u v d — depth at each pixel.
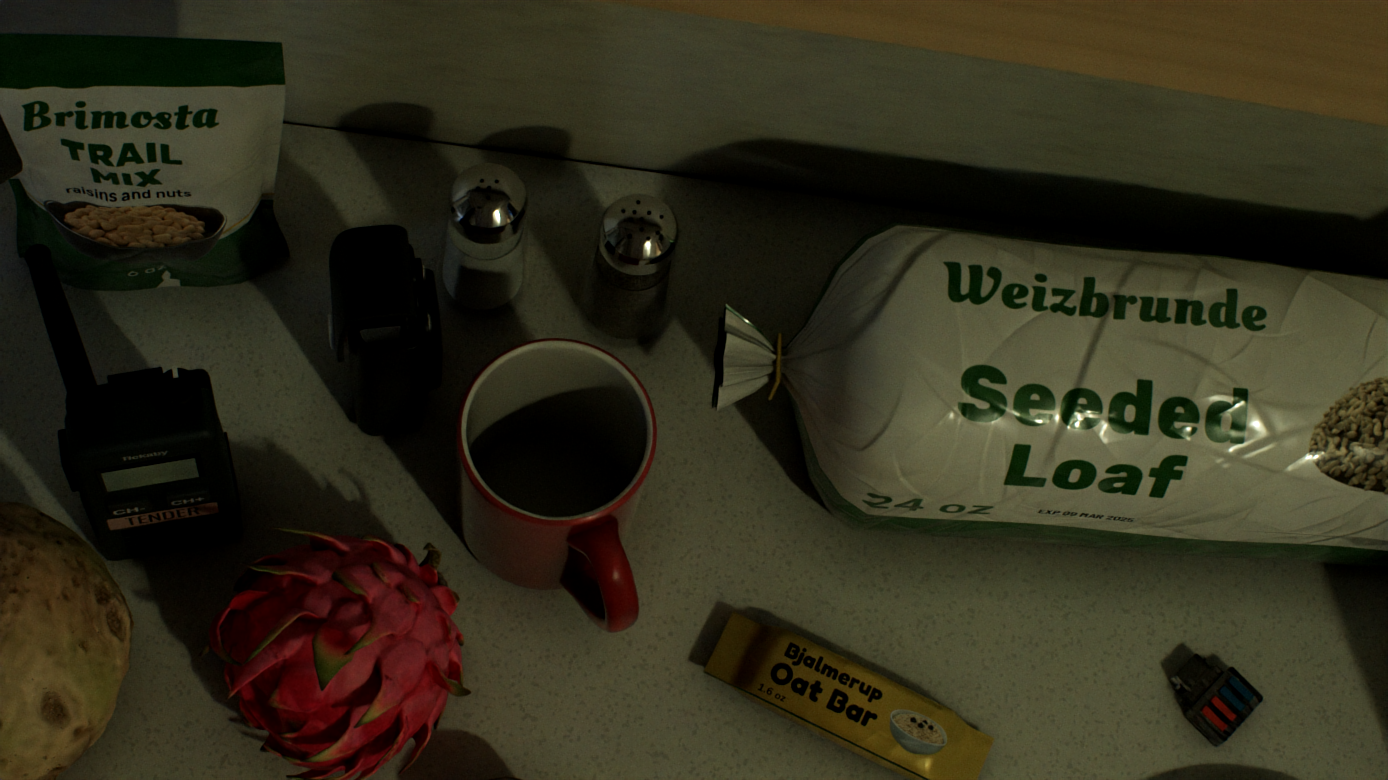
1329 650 1.005
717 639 0.974
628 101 1.003
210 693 0.938
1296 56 0.194
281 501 0.974
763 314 1.035
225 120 0.886
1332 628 1.009
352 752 0.882
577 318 1.023
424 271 0.923
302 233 1.023
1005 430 0.903
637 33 0.950
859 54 0.949
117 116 0.877
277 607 0.872
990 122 0.989
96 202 0.920
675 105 1.003
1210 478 0.917
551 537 0.899
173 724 0.931
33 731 0.834
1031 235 1.067
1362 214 1.028
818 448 0.946
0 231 1.006
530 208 1.042
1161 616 1.002
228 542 0.960
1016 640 0.990
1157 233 1.068
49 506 0.960
